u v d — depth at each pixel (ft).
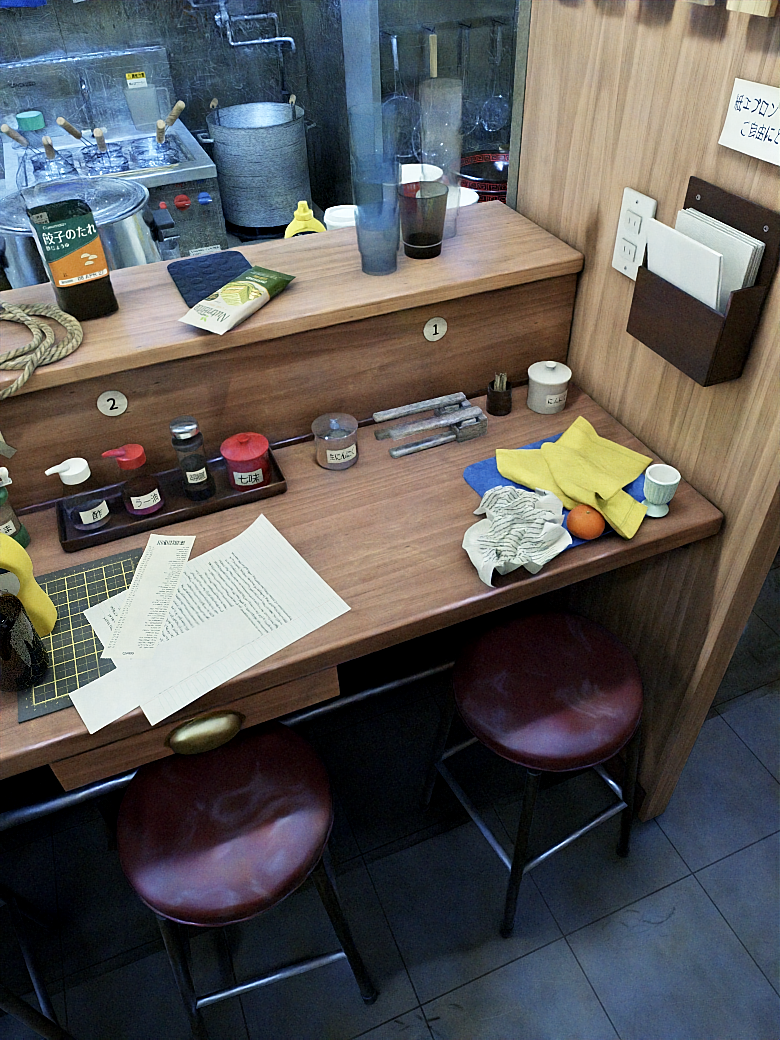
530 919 4.774
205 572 3.397
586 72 3.653
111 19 9.063
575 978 4.513
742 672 6.133
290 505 3.733
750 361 3.198
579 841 5.139
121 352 3.407
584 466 3.750
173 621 3.178
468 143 9.480
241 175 9.198
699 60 3.003
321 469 3.942
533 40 3.970
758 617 6.559
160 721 2.930
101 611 3.229
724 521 3.630
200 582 3.351
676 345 3.289
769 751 5.594
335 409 4.096
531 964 4.579
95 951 4.712
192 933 4.776
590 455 3.918
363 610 3.202
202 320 3.494
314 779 3.613
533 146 4.243
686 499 3.669
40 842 5.254
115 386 3.534
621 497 3.608
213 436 3.905
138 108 9.448
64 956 4.695
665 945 4.631
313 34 9.593
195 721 3.050
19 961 4.680
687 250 3.035
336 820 5.310
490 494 3.555
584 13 3.547
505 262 4.001
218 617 3.191
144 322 3.619
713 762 5.544
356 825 5.278
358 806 5.383
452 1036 4.312
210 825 3.435
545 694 3.907
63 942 4.757
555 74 3.879
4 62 8.920
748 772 5.474
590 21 3.525
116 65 9.083
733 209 3.020
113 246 4.607
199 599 3.274
